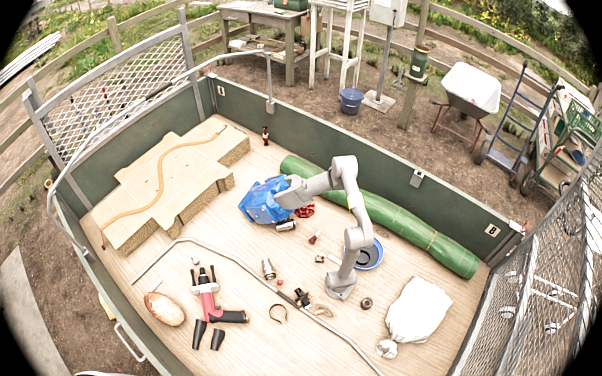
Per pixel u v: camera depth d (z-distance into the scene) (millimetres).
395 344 982
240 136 1641
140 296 1120
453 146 2616
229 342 1025
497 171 2410
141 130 1518
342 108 2856
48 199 697
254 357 990
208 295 1104
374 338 1041
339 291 1140
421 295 1070
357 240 799
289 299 1141
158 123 1604
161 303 1005
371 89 3218
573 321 1335
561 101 1795
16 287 1457
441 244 1200
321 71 3467
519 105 2647
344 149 1430
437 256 1210
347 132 1366
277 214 1251
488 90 2499
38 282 1552
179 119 1731
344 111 2853
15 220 1911
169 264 1237
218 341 1001
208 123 1724
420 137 2678
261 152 1714
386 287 1187
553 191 2256
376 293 1171
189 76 1629
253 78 3344
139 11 6155
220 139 1625
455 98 2301
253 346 1020
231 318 1047
